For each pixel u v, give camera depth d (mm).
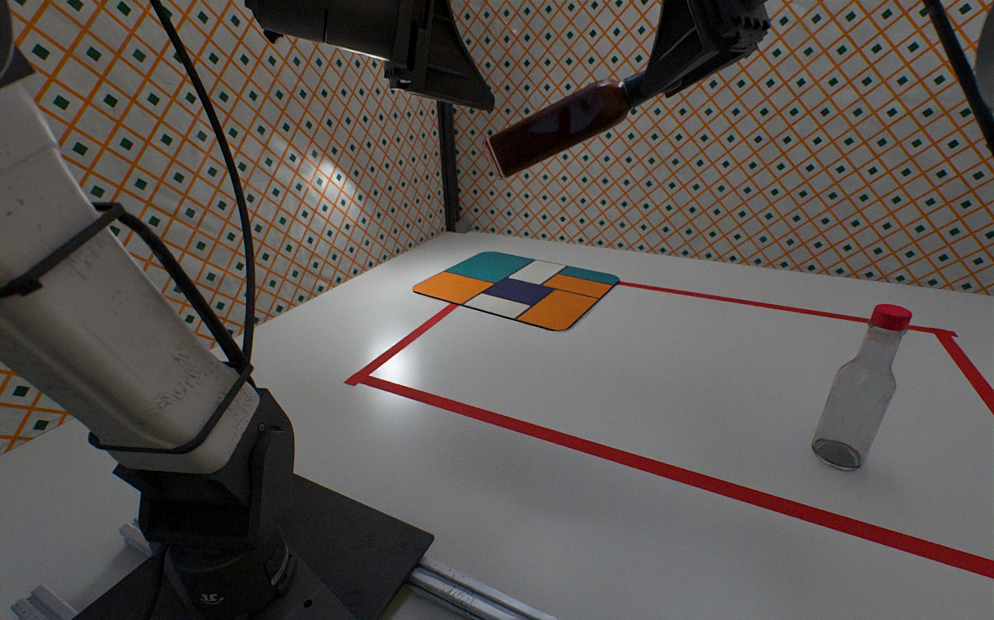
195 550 290
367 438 524
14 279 163
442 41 407
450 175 1182
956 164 778
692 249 1023
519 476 469
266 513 290
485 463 486
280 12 357
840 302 815
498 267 996
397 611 351
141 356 217
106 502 450
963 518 414
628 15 896
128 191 577
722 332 727
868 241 876
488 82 1070
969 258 821
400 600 358
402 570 352
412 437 524
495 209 1198
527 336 728
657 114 944
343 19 369
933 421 530
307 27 370
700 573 373
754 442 506
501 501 441
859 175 841
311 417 560
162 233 621
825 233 901
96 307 195
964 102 744
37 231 170
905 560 379
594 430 528
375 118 942
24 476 482
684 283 905
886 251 870
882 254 875
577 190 1083
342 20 370
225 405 259
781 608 347
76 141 523
